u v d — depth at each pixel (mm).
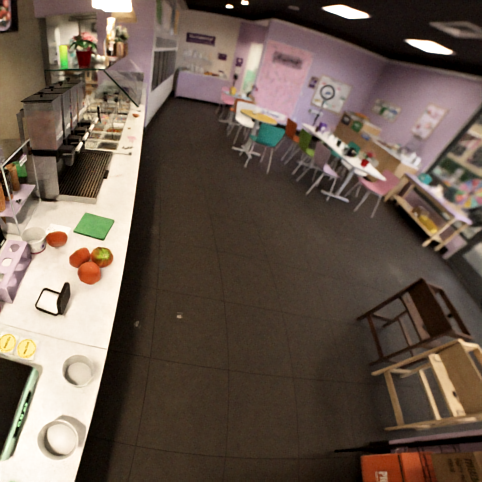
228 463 1088
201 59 5153
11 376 667
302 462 970
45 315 877
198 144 3765
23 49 2777
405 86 2065
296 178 3115
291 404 1226
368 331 1412
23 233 1058
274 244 2173
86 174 1468
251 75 6348
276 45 3364
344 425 1025
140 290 1937
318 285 1801
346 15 1619
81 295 921
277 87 4105
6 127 3028
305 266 1960
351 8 1368
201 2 3665
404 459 509
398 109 2360
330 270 1897
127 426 1320
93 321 851
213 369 1482
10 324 860
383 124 2833
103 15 2546
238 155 3537
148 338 1678
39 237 1108
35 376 706
